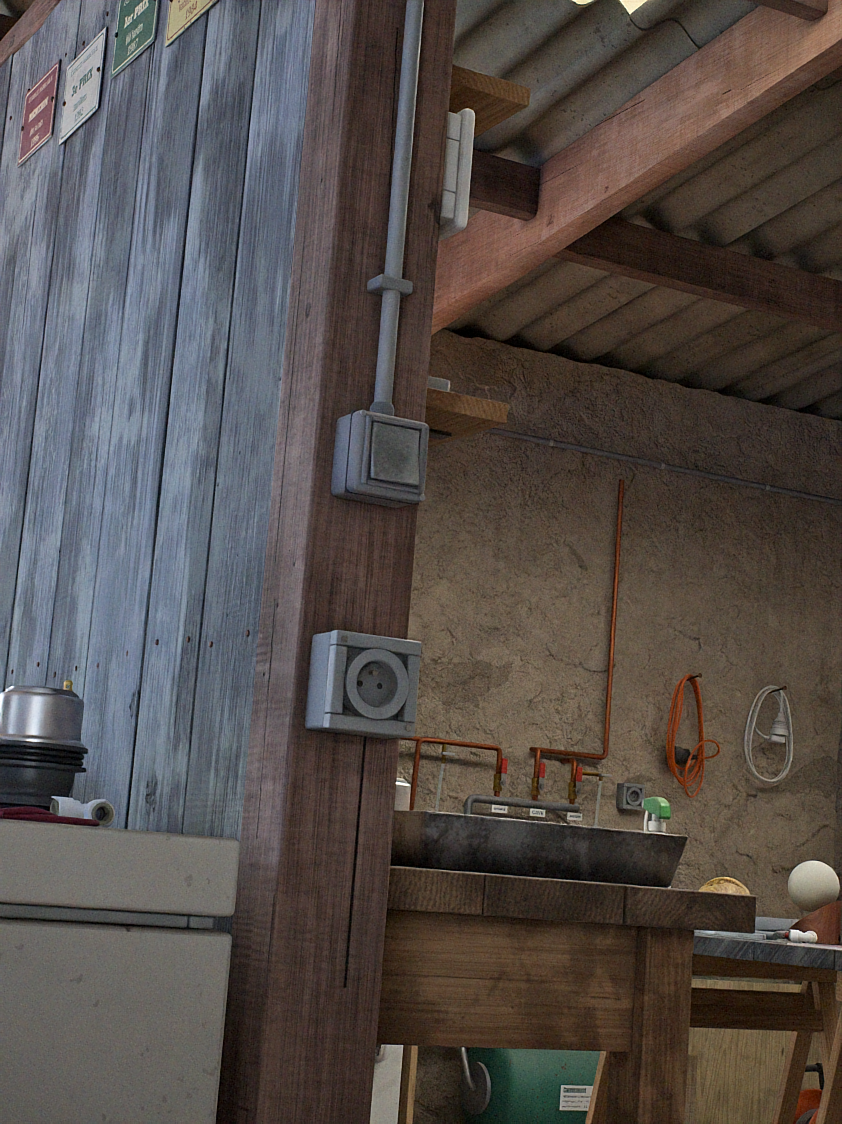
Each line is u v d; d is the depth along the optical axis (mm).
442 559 6060
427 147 1769
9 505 2504
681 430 6569
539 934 1946
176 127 2142
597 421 6407
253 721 1710
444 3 1795
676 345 6298
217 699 1803
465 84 1960
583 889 1898
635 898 1925
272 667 1691
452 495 6096
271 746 1669
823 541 6831
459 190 1794
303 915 1626
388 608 1698
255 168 1916
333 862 1645
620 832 1960
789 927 4079
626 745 6323
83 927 1430
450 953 1894
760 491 6711
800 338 6259
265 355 1823
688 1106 5897
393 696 1639
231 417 1875
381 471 1648
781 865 6573
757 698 6524
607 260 5320
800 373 6526
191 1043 1460
